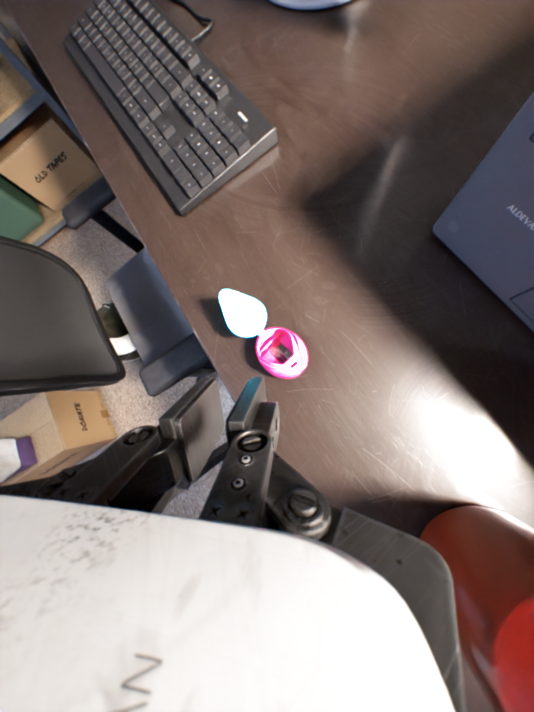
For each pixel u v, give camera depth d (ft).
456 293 0.718
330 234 0.832
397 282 0.760
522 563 0.424
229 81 0.955
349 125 0.878
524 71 0.771
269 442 0.222
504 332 0.677
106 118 1.170
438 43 0.850
